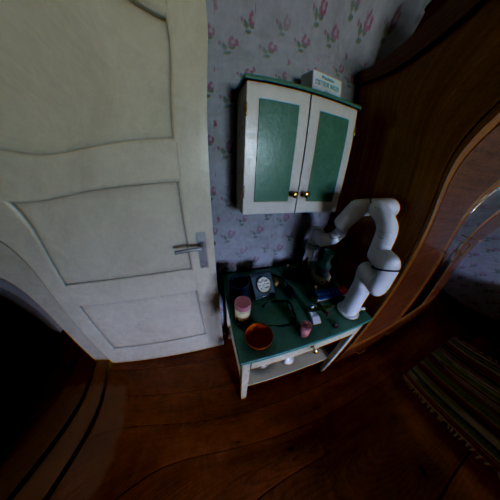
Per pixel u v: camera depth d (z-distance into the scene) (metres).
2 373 0.883
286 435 0.776
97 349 0.993
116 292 0.774
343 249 0.997
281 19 0.454
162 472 0.590
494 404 0.861
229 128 0.665
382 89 0.536
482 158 0.402
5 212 0.425
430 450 0.683
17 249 0.487
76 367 0.948
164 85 0.438
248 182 0.654
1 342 1.037
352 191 0.873
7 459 0.650
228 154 0.723
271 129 0.565
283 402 0.973
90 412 0.740
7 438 0.690
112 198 0.576
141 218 0.656
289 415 0.893
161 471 0.592
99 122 0.423
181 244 0.778
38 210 0.467
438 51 0.389
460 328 1.319
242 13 0.425
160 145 0.531
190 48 0.383
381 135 0.626
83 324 0.801
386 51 0.586
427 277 0.852
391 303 0.793
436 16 0.390
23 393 0.800
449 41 0.377
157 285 0.834
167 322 1.025
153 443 0.672
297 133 0.597
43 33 0.312
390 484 0.601
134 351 1.063
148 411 0.832
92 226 0.596
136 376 1.033
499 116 0.327
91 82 0.357
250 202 0.702
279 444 0.728
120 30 0.330
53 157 0.403
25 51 0.317
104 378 0.948
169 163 0.573
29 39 0.313
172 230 0.729
